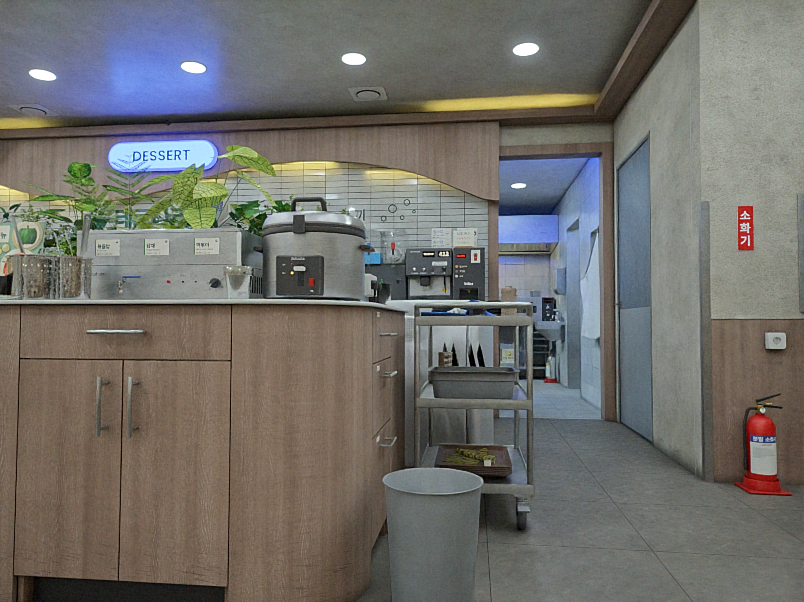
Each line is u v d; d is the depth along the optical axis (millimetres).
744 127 3213
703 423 3199
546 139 5317
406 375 3464
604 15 3766
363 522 1845
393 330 2462
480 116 5198
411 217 5448
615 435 4480
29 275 1779
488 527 2442
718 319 3204
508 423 5002
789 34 3201
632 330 4650
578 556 2142
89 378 1731
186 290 1988
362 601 1790
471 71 4592
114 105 5339
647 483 3131
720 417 3179
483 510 2664
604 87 4679
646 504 2765
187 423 1689
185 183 2663
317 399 1712
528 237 8656
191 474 1682
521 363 9467
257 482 1660
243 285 1744
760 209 3189
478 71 4592
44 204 5918
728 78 3232
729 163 3217
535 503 2771
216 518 1668
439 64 4470
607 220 5214
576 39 4080
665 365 3828
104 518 1710
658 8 3383
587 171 6419
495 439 4305
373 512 1963
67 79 4780
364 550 1849
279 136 5488
